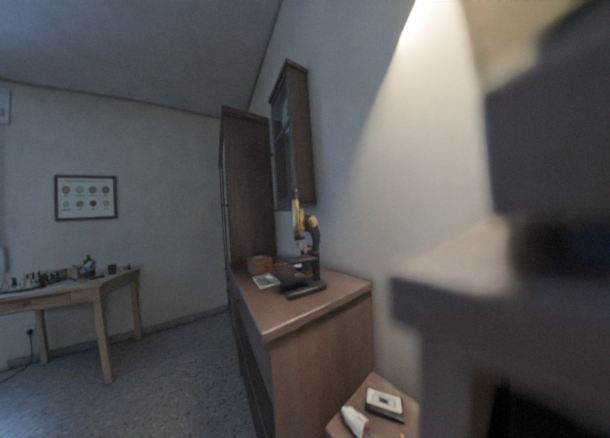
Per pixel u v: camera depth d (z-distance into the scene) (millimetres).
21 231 1204
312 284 559
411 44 421
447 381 58
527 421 109
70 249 1425
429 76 393
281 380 370
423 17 386
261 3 1133
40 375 1068
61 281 1175
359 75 588
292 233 1180
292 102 830
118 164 1686
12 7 803
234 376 1188
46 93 1311
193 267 2091
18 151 1198
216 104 2077
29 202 1244
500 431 189
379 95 524
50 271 1205
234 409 941
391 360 536
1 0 774
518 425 109
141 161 1813
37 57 1067
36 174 1277
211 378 1174
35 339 1216
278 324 371
